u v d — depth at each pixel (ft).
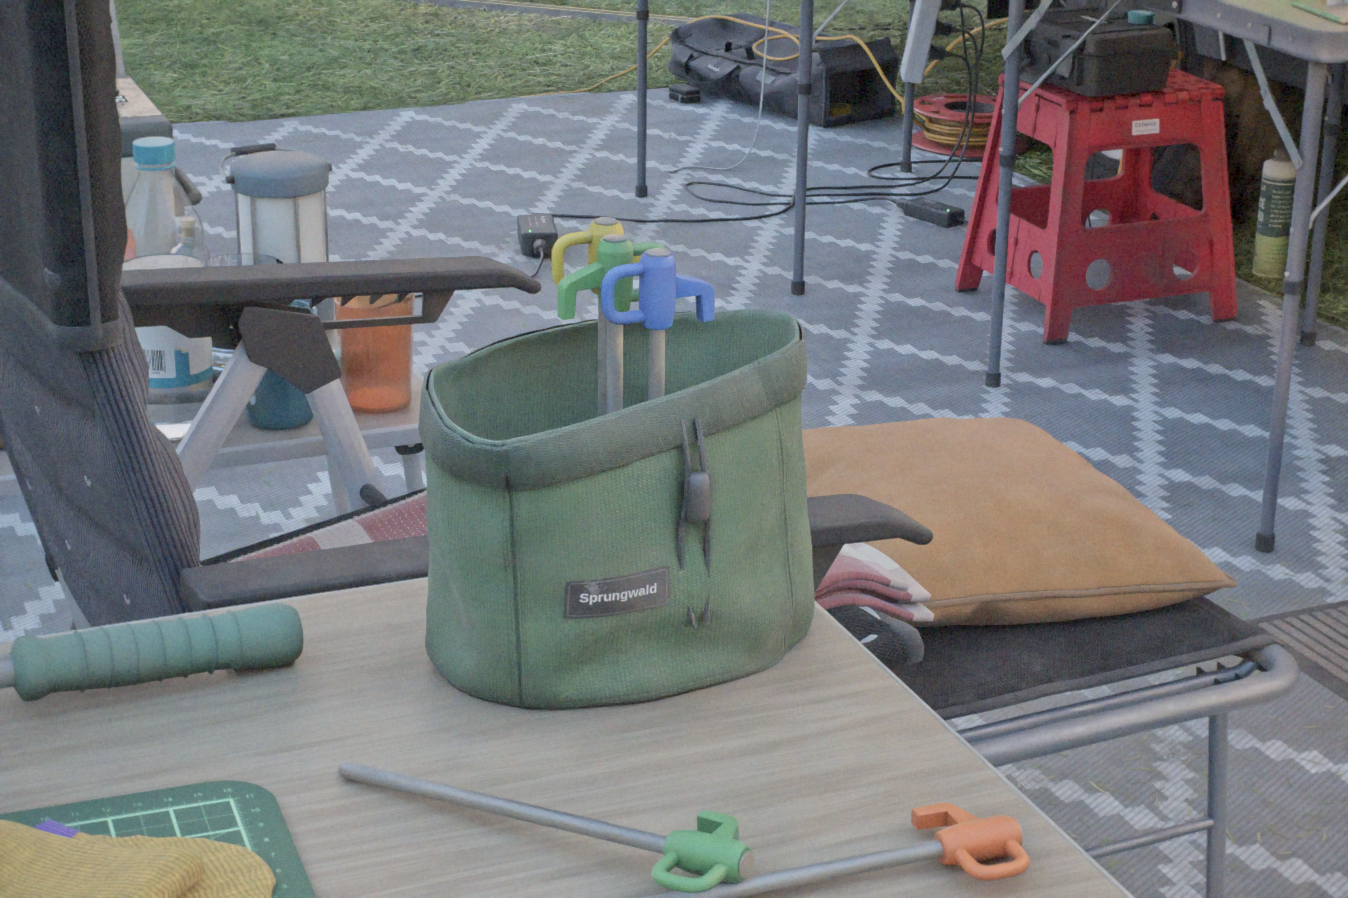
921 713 3.623
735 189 15.666
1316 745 8.632
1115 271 12.849
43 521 5.974
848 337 12.878
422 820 3.309
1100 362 12.549
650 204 15.317
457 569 3.546
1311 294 12.720
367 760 3.466
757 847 3.252
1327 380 12.313
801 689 3.692
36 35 4.105
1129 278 12.892
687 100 17.932
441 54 19.420
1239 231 14.816
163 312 6.388
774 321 3.855
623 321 3.521
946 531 6.187
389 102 17.799
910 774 3.446
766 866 3.207
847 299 13.502
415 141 16.747
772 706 3.638
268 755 3.477
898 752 3.507
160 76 18.443
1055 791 8.288
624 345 3.846
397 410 7.048
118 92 11.795
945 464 6.481
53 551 5.898
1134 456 11.278
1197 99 12.807
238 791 3.361
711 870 3.070
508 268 6.767
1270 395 12.090
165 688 3.671
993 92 18.406
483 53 19.533
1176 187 14.579
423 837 3.267
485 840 3.261
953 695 5.957
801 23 13.014
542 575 3.499
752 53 18.054
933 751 3.511
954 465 6.477
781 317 3.845
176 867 3.065
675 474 3.536
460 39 20.050
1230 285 13.145
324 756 3.476
